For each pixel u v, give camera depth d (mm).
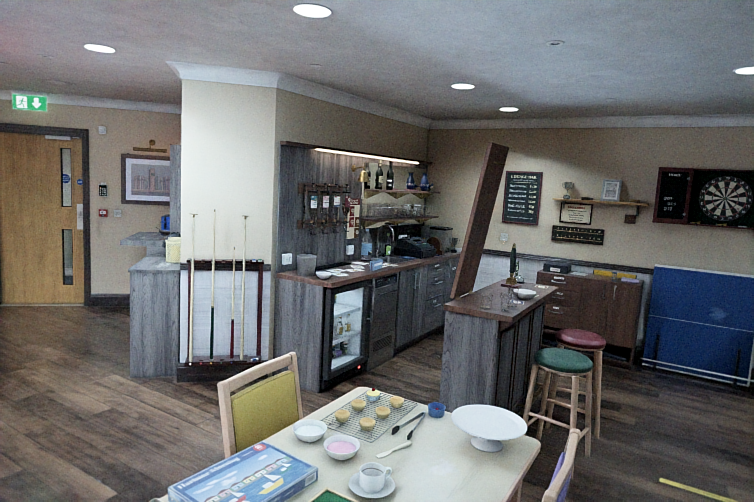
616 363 5038
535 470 3091
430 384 4340
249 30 2811
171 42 3167
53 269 6140
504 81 3765
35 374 4093
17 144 5883
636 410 4043
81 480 2744
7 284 6045
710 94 3819
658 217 4930
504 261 5932
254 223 4089
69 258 7838
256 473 1558
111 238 6151
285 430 1922
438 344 5450
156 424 3395
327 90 4449
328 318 3954
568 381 4586
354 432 1936
